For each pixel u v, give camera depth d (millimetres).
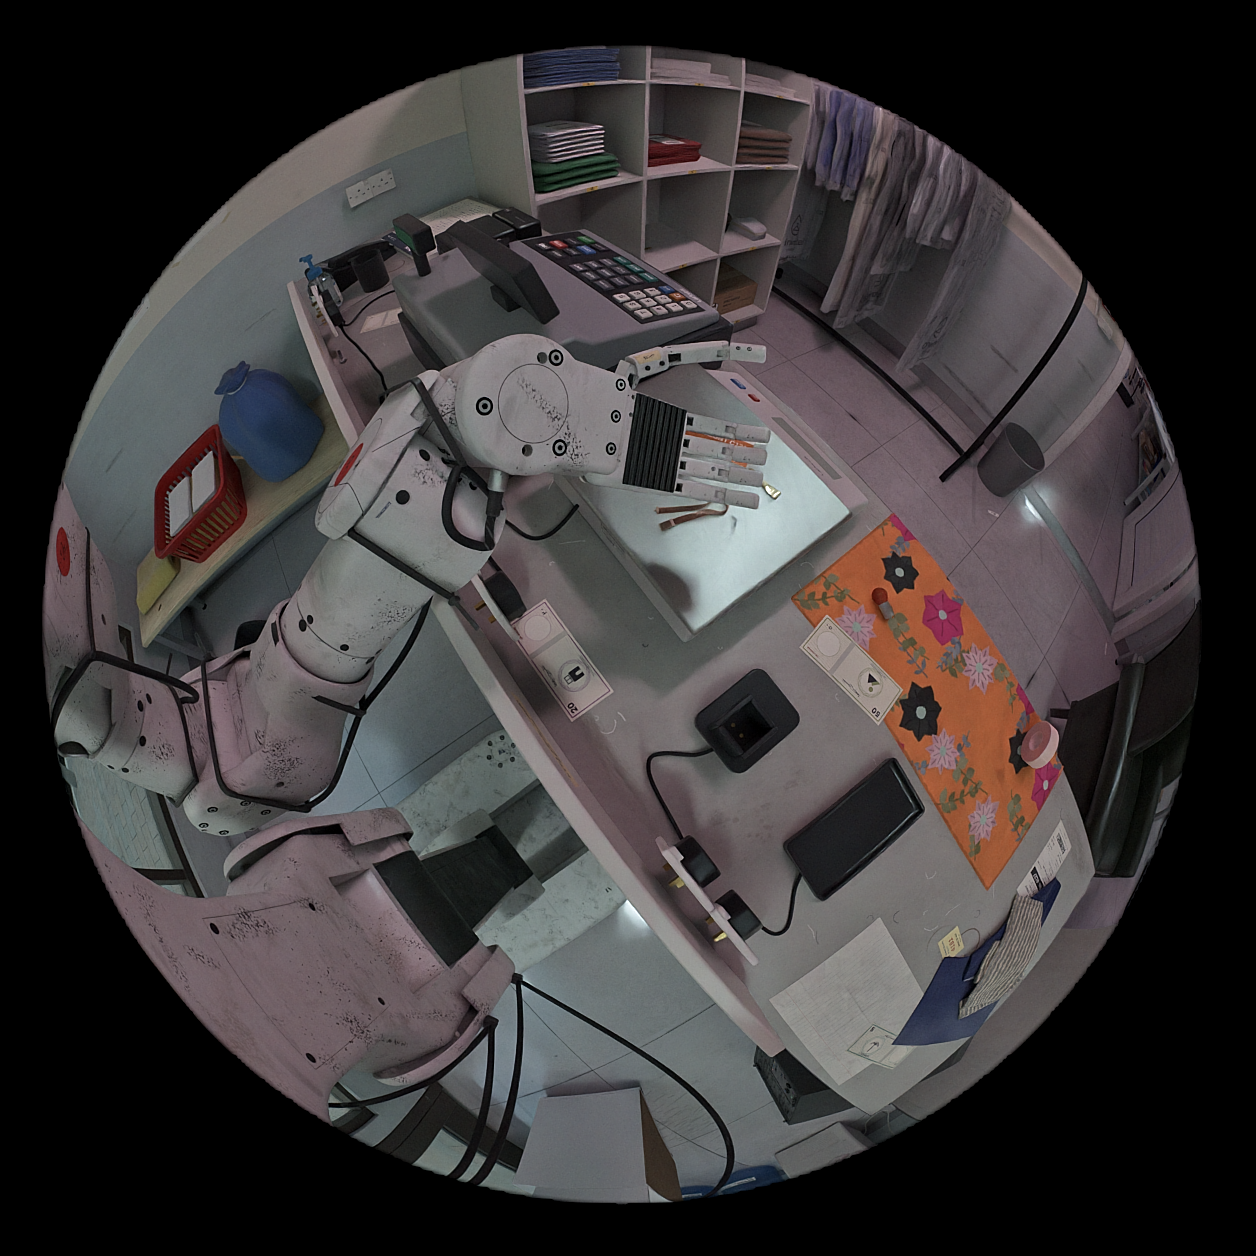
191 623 1552
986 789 530
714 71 598
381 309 826
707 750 548
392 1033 191
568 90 740
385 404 252
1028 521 1731
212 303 748
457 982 315
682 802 539
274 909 183
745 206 1499
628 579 623
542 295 457
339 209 810
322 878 259
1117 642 1512
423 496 238
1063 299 856
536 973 1226
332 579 250
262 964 137
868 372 1965
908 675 582
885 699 572
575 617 608
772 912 496
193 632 1542
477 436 231
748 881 509
